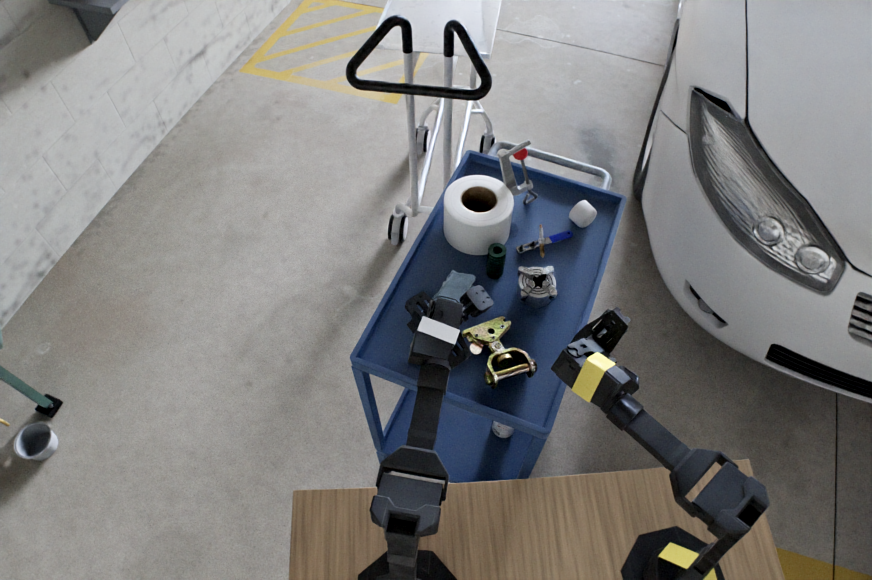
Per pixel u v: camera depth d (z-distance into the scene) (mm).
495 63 3061
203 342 2145
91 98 2279
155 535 1761
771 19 1726
